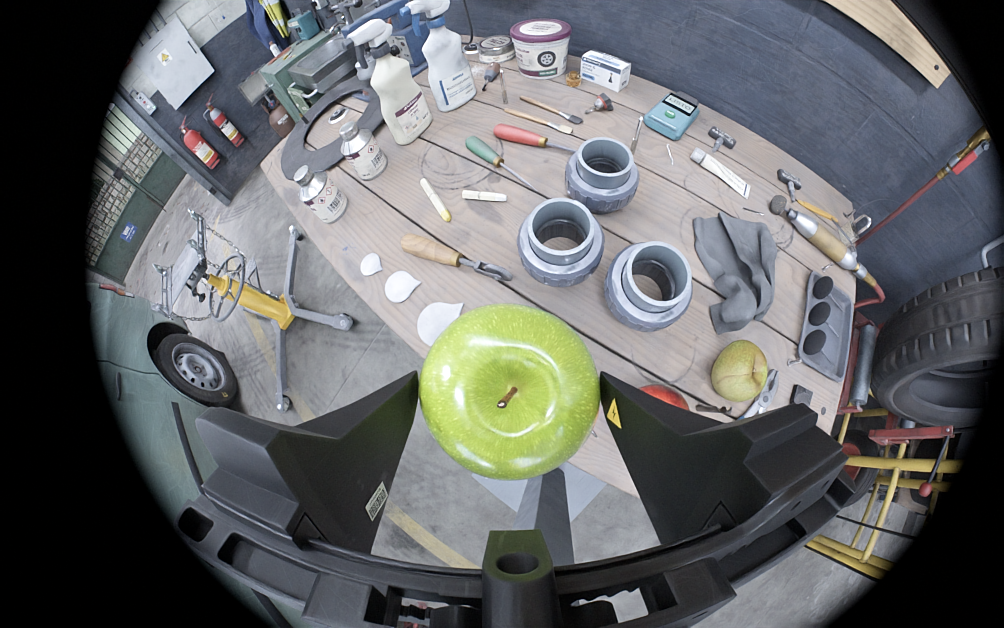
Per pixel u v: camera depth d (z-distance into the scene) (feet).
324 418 0.193
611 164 1.353
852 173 1.349
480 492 3.022
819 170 1.562
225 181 5.306
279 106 5.543
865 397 1.161
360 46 1.019
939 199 0.817
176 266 1.844
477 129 1.697
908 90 0.663
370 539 0.166
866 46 0.720
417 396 0.344
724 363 0.936
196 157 3.907
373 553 2.390
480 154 1.528
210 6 2.242
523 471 0.282
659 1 1.391
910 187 0.994
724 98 1.717
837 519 2.081
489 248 1.334
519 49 1.740
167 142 2.945
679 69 1.759
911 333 0.805
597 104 1.679
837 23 0.764
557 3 1.783
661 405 0.274
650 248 1.028
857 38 0.732
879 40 0.631
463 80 1.667
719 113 1.787
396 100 1.386
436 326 1.167
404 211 1.444
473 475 3.101
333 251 1.352
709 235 1.328
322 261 4.568
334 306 4.183
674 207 1.412
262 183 5.752
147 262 4.835
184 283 1.733
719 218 1.363
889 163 1.052
